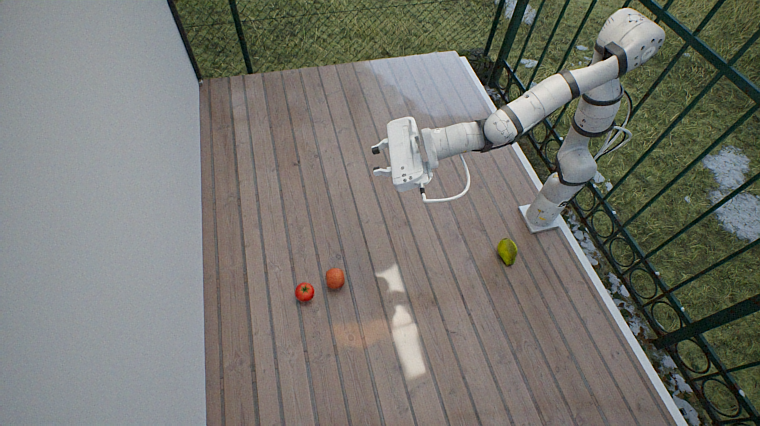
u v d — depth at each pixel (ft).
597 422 3.516
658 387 3.717
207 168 4.871
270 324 3.850
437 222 4.603
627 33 2.602
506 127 2.785
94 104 2.425
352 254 4.317
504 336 3.901
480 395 3.591
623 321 4.059
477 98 5.848
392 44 10.508
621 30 2.631
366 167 5.008
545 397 3.609
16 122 1.693
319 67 6.061
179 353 3.052
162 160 3.496
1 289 1.445
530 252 4.443
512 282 4.228
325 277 4.152
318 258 4.269
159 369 2.645
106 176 2.407
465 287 4.169
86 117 2.298
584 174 3.754
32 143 1.772
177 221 3.596
